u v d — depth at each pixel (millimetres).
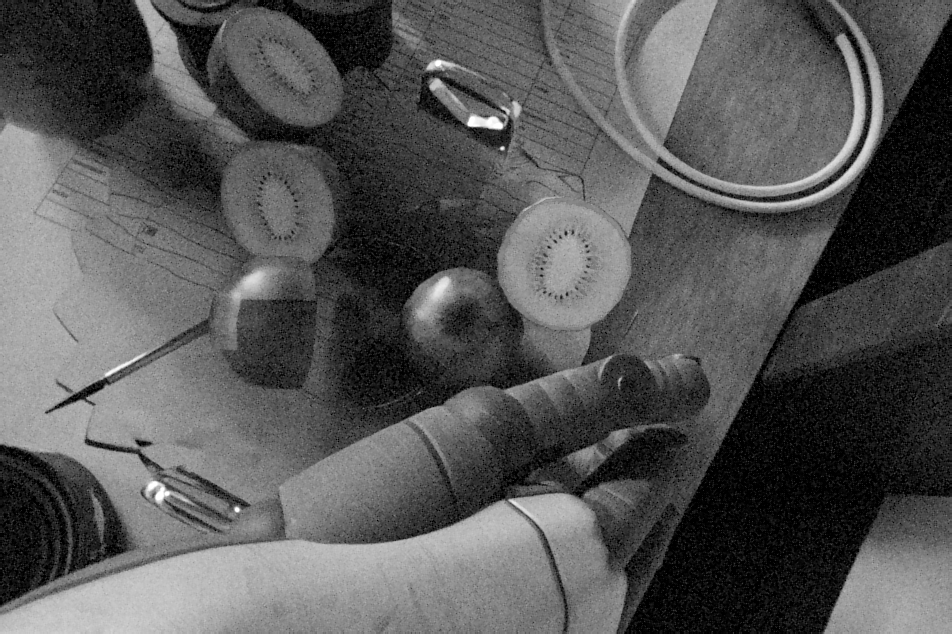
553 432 130
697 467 299
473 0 349
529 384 135
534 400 131
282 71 264
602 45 351
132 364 253
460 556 102
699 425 305
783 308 325
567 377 138
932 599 275
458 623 98
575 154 333
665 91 349
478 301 262
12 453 240
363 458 110
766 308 323
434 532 105
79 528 234
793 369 288
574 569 111
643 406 143
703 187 337
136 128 310
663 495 146
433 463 111
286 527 101
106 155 305
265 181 263
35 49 235
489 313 262
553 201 259
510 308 271
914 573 292
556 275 262
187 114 315
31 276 287
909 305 233
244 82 248
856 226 596
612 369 142
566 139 334
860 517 347
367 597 93
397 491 105
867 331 248
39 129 275
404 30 340
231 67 246
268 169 260
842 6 377
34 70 241
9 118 268
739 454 418
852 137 349
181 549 92
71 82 254
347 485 105
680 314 317
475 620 99
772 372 306
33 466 240
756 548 420
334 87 282
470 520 109
